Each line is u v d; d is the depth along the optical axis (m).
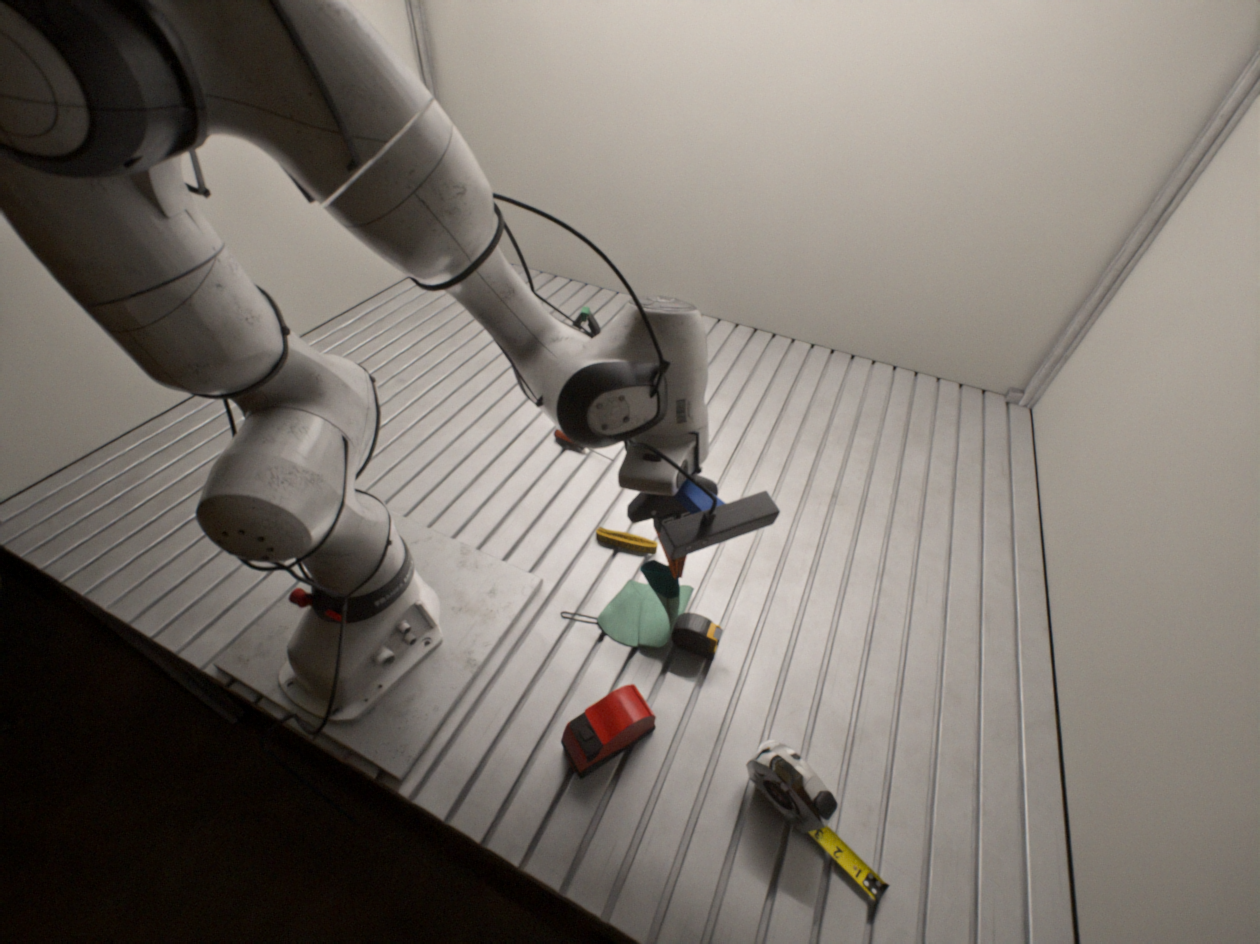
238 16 0.296
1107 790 0.621
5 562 1.789
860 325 1.342
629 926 0.574
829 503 1.022
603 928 1.245
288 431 0.504
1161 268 0.926
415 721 0.699
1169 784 0.545
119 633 1.142
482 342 1.359
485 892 1.282
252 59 0.306
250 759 1.459
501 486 1.028
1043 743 0.728
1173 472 0.708
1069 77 0.925
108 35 0.265
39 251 0.364
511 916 1.253
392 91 0.337
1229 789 0.483
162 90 0.289
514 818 0.639
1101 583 0.772
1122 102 0.917
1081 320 1.113
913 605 0.873
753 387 1.276
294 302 1.296
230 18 0.296
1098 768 0.647
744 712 0.739
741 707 0.744
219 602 0.819
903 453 1.143
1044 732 0.738
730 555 0.926
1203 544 0.615
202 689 1.381
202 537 0.907
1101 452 0.899
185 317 0.408
